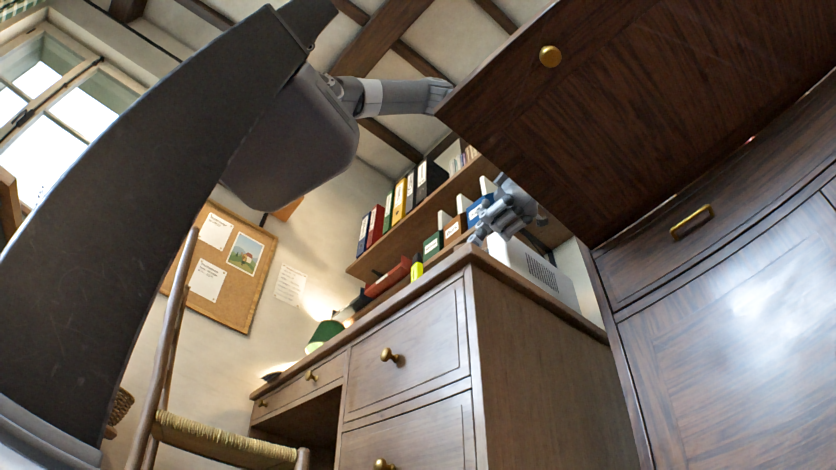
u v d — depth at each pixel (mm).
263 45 487
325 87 618
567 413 648
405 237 1858
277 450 693
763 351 382
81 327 174
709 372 435
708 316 478
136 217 244
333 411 996
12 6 947
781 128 482
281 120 601
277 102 577
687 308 515
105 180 224
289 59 541
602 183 610
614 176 600
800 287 372
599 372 848
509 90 499
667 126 528
